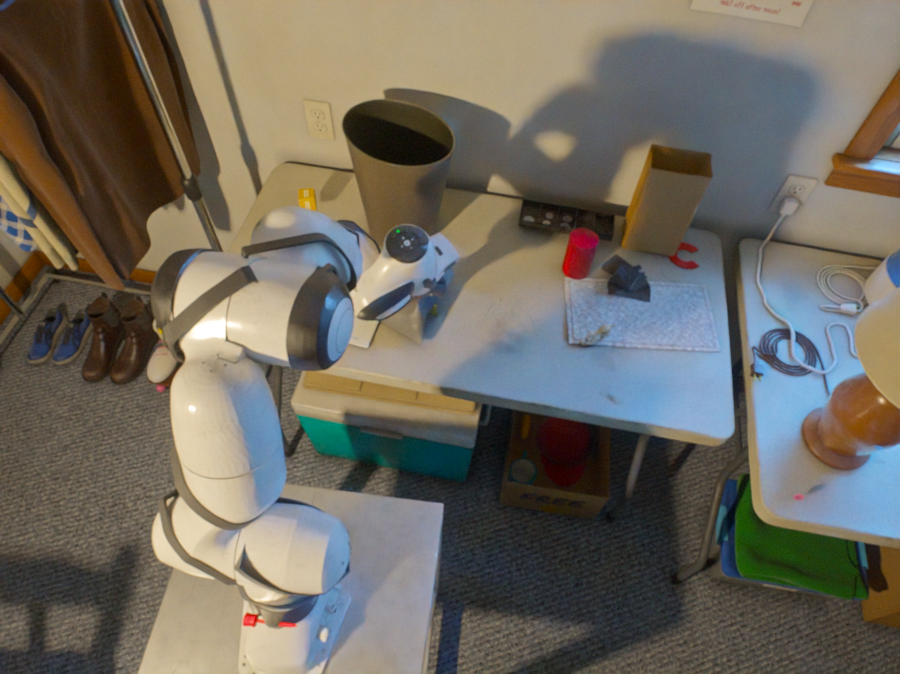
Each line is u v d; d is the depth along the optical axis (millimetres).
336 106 1524
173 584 1067
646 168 1382
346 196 1612
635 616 1743
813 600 1778
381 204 1369
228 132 1662
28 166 1108
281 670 956
